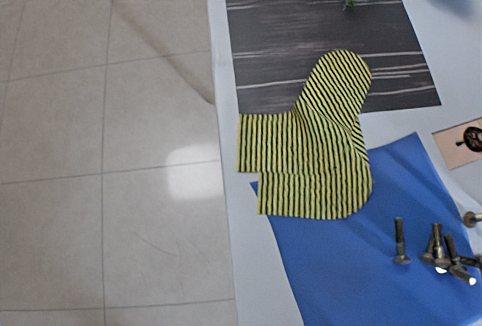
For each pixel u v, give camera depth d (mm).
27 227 1190
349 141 479
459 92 521
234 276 438
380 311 415
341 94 515
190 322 1075
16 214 1207
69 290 1112
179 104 1346
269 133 501
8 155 1291
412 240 445
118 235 1178
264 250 448
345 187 469
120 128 1318
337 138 476
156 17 1500
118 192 1231
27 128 1330
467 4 586
